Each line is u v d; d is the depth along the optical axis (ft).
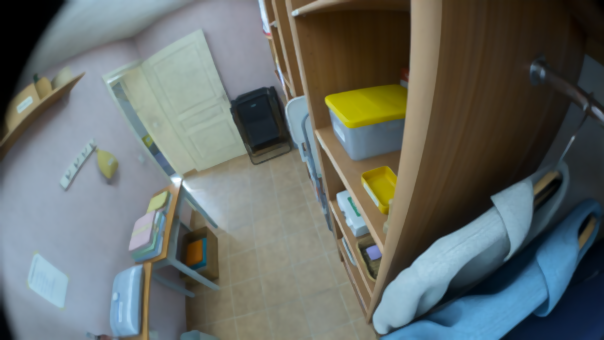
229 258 6.470
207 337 4.302
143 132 11.613
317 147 2.749
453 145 0.652
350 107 1.786
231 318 5.238
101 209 2.902
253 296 5.612
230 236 7.014
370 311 3.103
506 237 0.689
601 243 0.498
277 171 8.800
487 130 0.642
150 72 4.987
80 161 2.180
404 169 0.717
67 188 1.797
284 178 8.459
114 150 3.526
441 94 0.468
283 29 2.426
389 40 1.795
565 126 0.804
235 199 8.118
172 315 4.462
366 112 1.694
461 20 0.290
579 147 0.735
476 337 0.489
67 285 1.415
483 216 0.663
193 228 7.463
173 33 4.413
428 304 1.048
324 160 2.952
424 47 0.364
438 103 0.491
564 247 0.414
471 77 0.437
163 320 4.003
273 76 7.824
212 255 6.105
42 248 0.939
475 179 0.909
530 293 0.447
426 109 0.502
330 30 1.582
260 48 6.601
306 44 1.645
